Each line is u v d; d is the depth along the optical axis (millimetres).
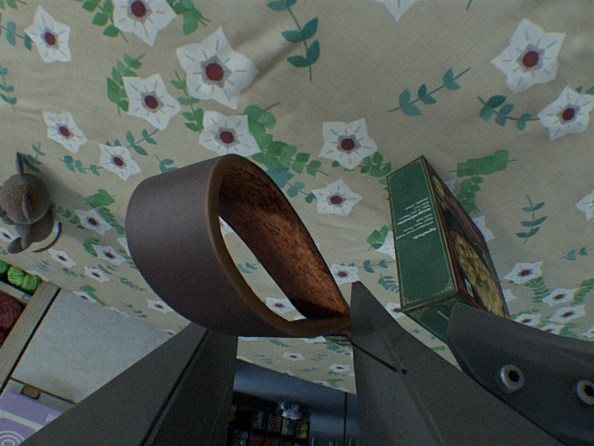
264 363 678
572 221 279
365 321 77
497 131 227
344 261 369
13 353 505
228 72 222
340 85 220
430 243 196
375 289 405
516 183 258
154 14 194
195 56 215
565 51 174
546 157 235
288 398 3784
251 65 216
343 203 303
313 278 90
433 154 250
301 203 309
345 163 269
